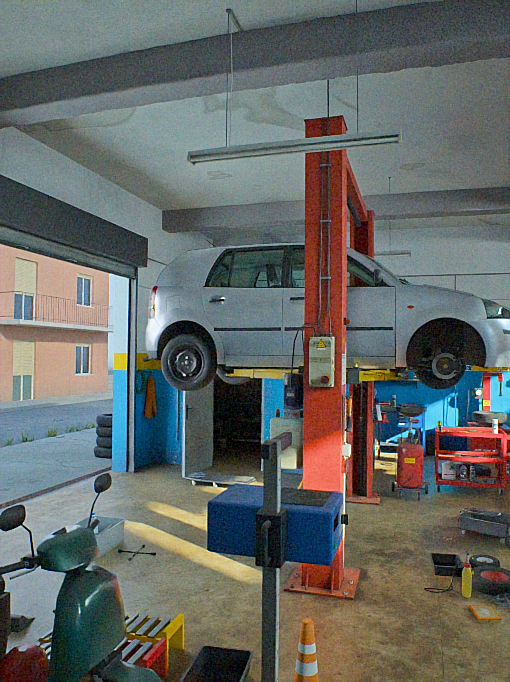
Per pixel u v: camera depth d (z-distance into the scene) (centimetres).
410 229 1058.2
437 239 1042.7
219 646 310.8
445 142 626.2
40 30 409.7
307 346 423.2
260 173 747.7
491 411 965.5
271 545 177.5
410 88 499.7
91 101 460.6
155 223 922.5
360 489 697.7
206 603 390.4
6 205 543.6
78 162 705.8
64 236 636.4
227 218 910.2
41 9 383.3
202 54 422.6
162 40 426.1
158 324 544.4
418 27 373.3
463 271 1027.0
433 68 462.5
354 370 438.8
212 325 523.4
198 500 675.6
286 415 429.8
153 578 433.6
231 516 191.3
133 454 827.1
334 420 415.4
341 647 330.3
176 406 904.5
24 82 473.5
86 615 211.9
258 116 566.7
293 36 401.2
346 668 306.8
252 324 512.4
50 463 888.3
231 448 1062.9
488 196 790.2
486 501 674.8
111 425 944.2
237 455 988.4
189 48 426.0
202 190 827.8
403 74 474.5
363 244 720.1
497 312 456.6
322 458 417.3
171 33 416.4
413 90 503.4
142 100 462.6
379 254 753.5
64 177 681.5
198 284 536.8
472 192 796.5
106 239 723.6
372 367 484.0
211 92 446.2
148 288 895.9
